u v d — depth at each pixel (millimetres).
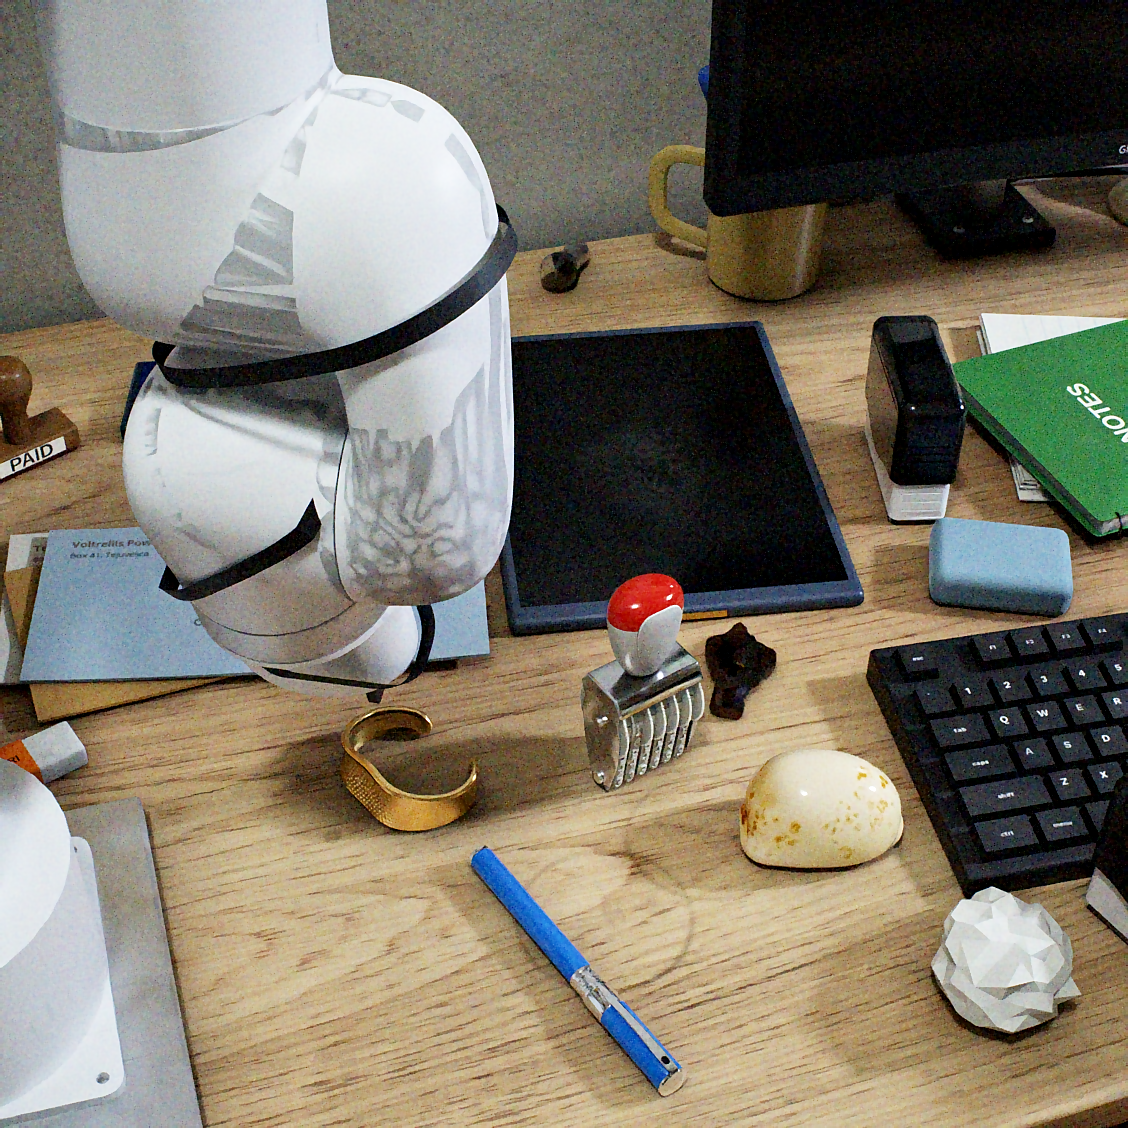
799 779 721
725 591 858
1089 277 1100
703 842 750
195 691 817
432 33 1028
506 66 1055
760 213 1027
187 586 579
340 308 473
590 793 771
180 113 448
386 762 784
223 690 817
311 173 462
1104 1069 661
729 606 852
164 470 532
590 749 768
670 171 1136
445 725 801
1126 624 825
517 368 1001
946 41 859
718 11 823
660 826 756
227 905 722
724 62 835
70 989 627
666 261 1108
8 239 1032
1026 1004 654
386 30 1018
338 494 530
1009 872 722
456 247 479
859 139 882
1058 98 900
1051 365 978
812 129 870
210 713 806
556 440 950
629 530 892
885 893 728
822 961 702
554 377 994
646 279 1092
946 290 1085
